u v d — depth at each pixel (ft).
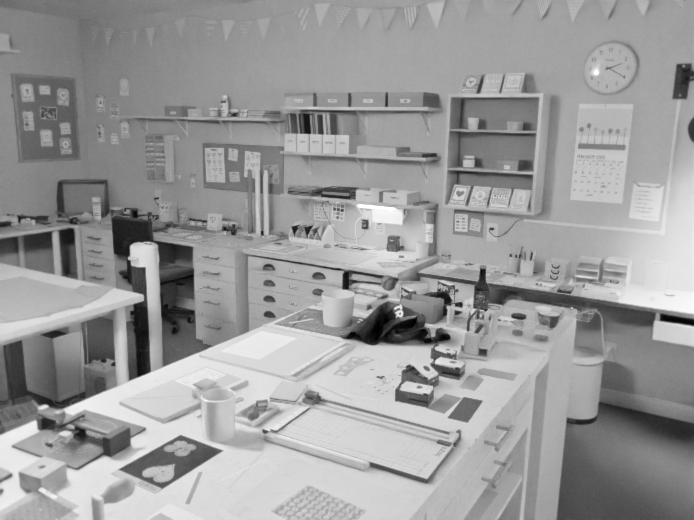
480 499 6.228
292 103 14.003
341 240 14.836
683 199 11.020
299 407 5.025
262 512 3.743
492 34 12.223
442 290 8.298
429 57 12.958
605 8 11.081
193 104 16.485
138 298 9.554
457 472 4.377
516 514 6.792
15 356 14.074
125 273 15.699
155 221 16.437
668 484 9.524
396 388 5.260
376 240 14.347
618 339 11.988
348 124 13.678
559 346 6.984
